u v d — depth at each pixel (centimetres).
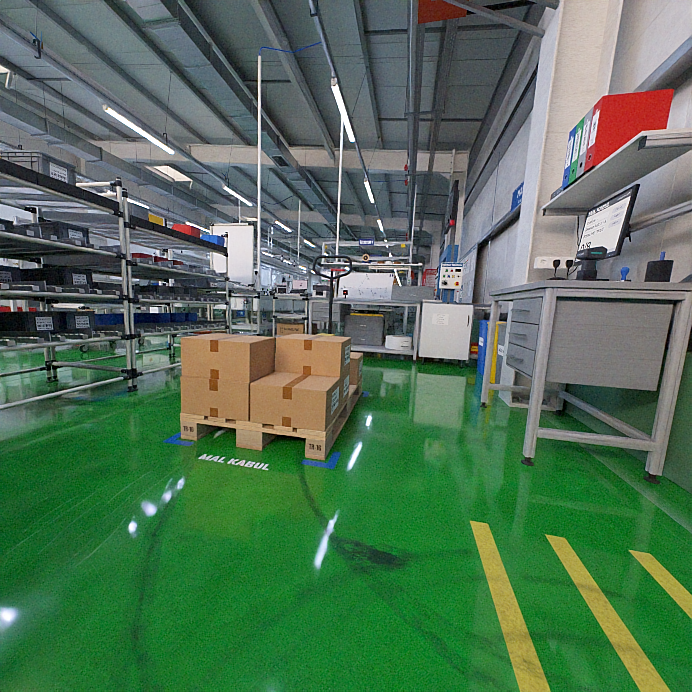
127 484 119.9
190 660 62.7
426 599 77.9
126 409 199.2
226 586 79.0
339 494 119.2
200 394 155.2
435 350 398.2
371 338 456.2
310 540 95.4
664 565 92.5
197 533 96.4
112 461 136.1
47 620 69.3
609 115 148.8
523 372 160.7
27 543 90.1
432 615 73.9
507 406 241.4
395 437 174.0
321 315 439.0
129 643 65.3
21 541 90.8
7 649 63.5
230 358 150.0
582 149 163.0
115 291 217.5
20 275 215.3
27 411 189.1
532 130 236.1
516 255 250.3
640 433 147.4
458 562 89.7
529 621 73.6
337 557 89.5
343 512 109.0
